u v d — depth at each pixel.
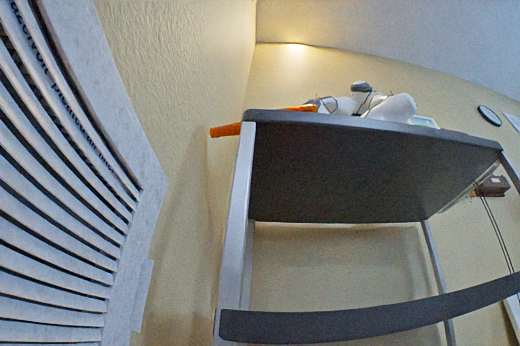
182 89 0.321
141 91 0.205
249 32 1.269
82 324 0.106
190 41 0.322
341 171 0.494
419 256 0.697
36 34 0.069
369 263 0.692
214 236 0.629
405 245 0.729
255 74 1.469
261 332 0.187
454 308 0.186
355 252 0.720
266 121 0.388
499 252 0.667
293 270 0.683
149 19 0.190
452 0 1.271
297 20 1.730
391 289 0.629
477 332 0.478
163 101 0.261
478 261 0.656
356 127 0.386
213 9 0.421
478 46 1.542
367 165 0.471
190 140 0.384
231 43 0.694
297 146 0.435
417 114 1.264
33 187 0.084
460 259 0.672
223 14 0.522
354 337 0.182
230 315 0.197
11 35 0.054
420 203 0.612
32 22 0.064
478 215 0.799
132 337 0.176
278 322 0.194
